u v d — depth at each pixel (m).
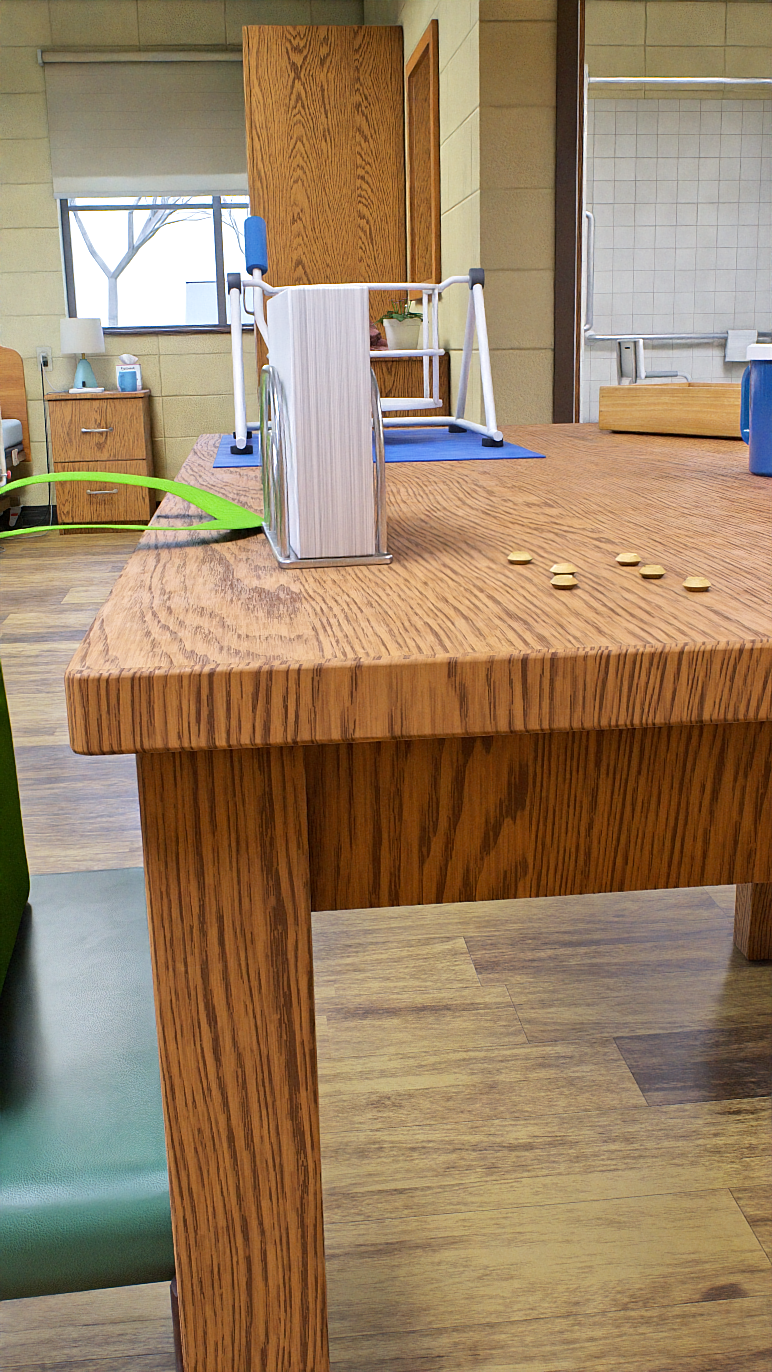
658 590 0.530
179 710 0.423
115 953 0.832
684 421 1.349
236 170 6.088
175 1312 0.600
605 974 1.742
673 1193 1.289
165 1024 0.474
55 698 3.200
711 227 6.398
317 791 0.478
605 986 1.710
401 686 0.429
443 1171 1.333
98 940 0.851
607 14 6.098
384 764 0.478
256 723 0.427
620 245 6.374
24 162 5.999
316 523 0.598
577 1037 1.586
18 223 6.065
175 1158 0.488
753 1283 1.161
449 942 1.847
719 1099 1.448
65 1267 0.597
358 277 4.807
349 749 0.475
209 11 5.916
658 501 0.823
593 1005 1.661
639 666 0.436
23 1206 0.595
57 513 6.025
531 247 3.329
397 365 3.890
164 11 5.897
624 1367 1.069
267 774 0.453
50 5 5.840
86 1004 0.767
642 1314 1.127
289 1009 0.477
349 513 0.600
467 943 1.843
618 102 6.200
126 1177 0.609
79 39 5.889
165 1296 1.162
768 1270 1.177
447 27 3.648
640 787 0.491
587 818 0.492
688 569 0.577
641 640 0.443
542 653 0.432
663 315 6.485
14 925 0.838
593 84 6.173
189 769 0.450
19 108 5.938
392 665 0.427
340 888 0.489
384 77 4.637
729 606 0.496
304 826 0.460
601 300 6.434
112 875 0.956
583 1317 1.126
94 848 2.226
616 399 1.421
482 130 3.243
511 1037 1.589
